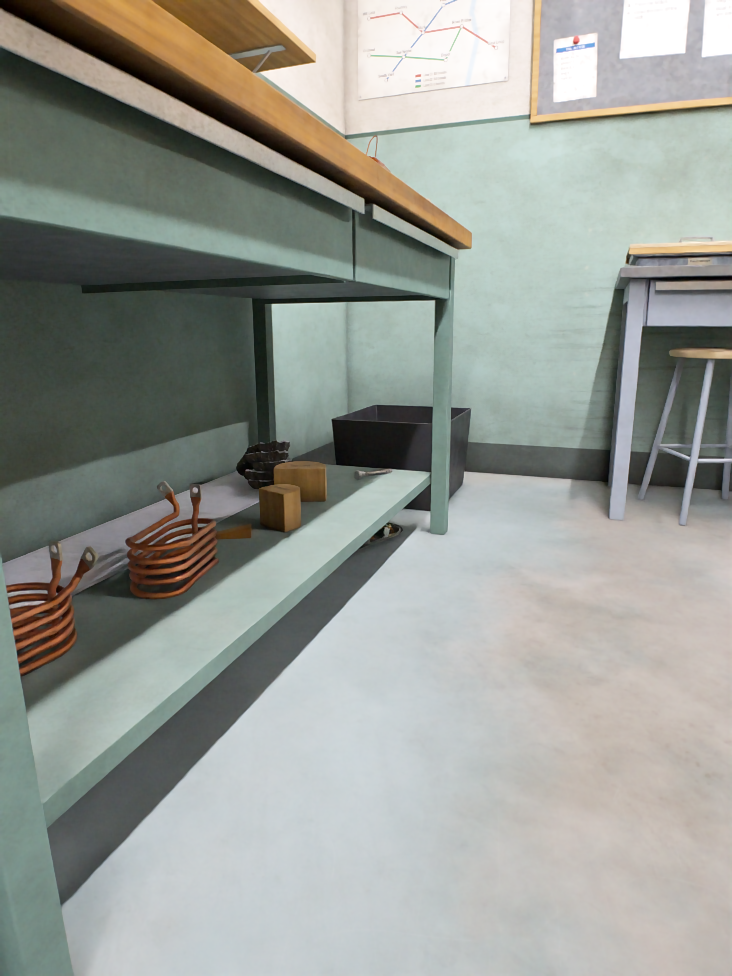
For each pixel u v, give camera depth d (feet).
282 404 7.352
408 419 8.273
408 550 5.729
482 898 2.192
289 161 2.478
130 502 5.031
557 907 2.150
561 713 3.272
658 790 2.702
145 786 2.756
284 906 2.167
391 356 8.881
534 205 7.786
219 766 2.888
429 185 8.172
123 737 2.182
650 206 7.342
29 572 3.650
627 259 7.409
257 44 5.315
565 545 5.827
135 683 2.500
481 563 5.397
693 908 2.129
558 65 7.302
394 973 1.928
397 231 4.083
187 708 3.339
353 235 3.425
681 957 1.955
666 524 6.423
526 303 8.086
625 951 1.983
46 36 1.373
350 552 4.183
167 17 1.664
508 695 3.442
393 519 6.665
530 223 7.850
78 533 4.359
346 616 4.417
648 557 5.500
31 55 1.342
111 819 2.562
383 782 2.781
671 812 2.574
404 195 3.720
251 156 2.215
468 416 7.813
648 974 1.905
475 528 6.346
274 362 7.089
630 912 2.122
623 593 4.756
